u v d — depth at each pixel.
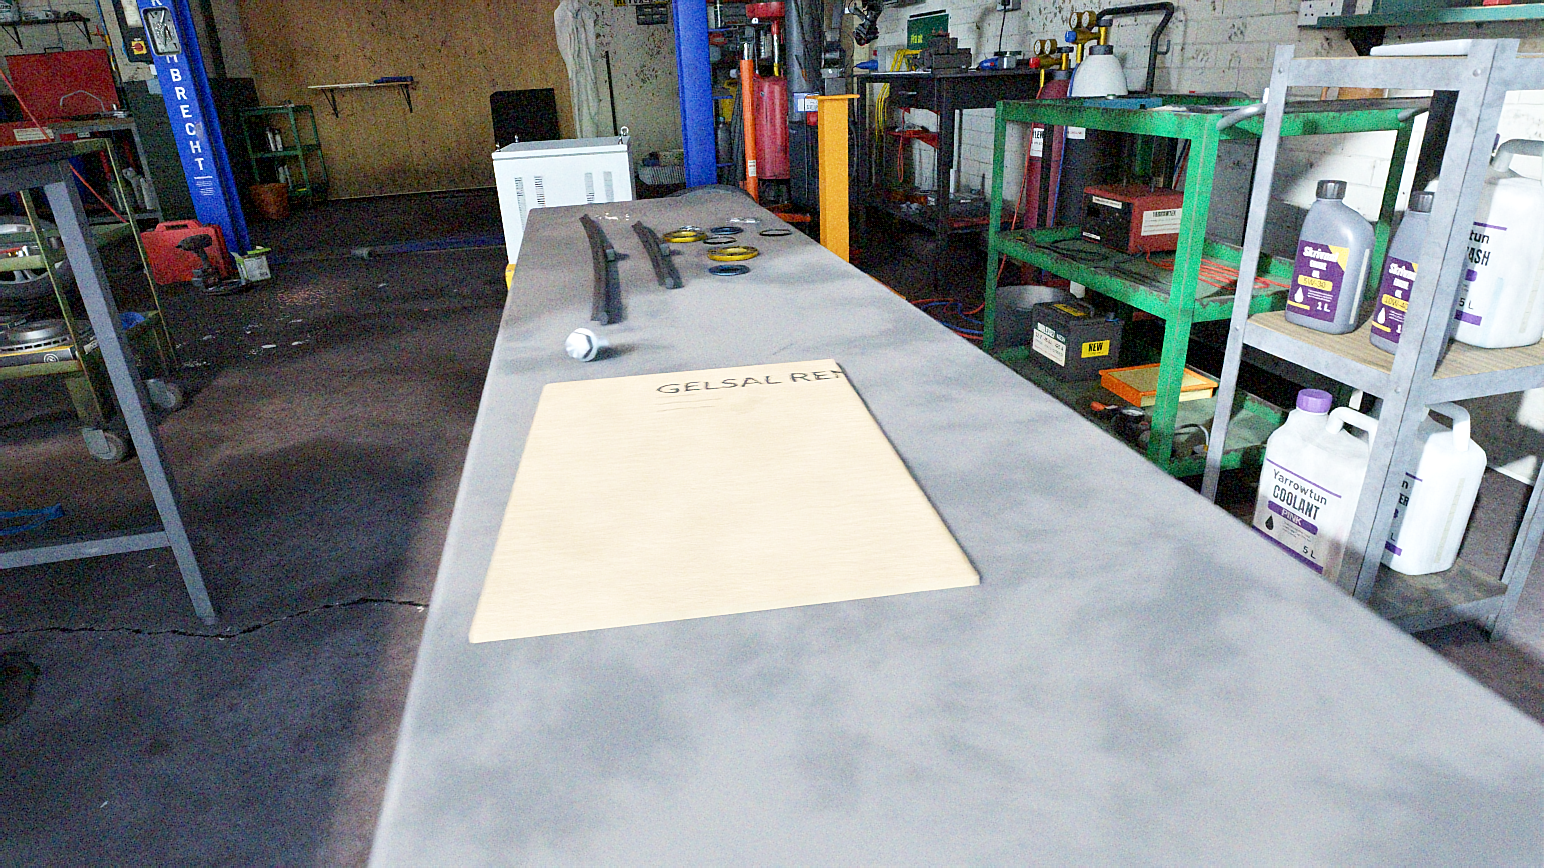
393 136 7.878
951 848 0.240
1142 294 1.710
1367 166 2.228
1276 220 2.558
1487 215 1.225
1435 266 1.098
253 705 1.423
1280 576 0.355
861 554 0.380
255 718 1.393
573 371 0.645
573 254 1.066
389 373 3.047
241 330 3.707
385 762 1.292
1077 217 3.034
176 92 4.699
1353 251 1.295
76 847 1.156
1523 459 1.923
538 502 0.439
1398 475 1.216
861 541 0.390
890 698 0.299
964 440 0.497
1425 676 0.294
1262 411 2.011
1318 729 0.274
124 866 1.126
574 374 0.638
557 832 0.252
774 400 0.557
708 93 5.319
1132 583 0.356
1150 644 0.319
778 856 0.241
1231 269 1.966
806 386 0.579
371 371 3.078
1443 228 1.080
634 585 0.365
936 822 0.249
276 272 4.872
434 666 0.326
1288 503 1.446
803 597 0.351
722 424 0.524
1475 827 0.235
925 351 0.651
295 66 7.489
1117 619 0.334
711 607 0.348
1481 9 1.763
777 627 0.340
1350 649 0.310
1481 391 1.193
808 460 0.472
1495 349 1.261
